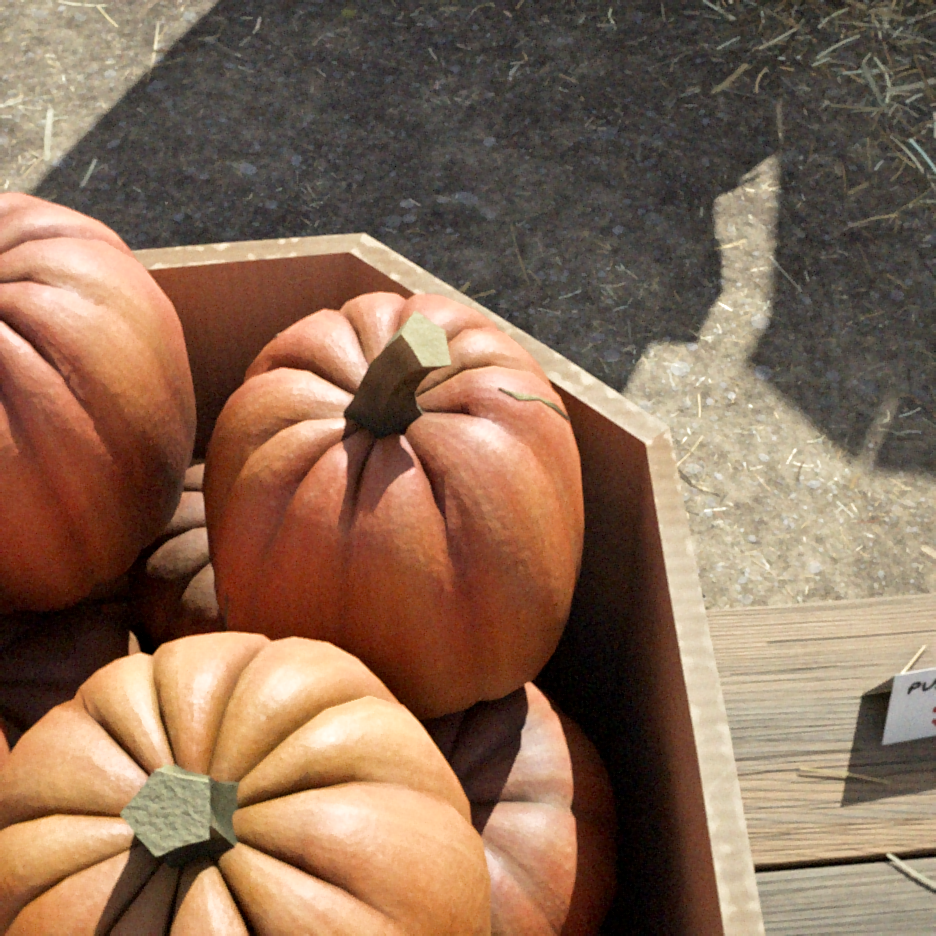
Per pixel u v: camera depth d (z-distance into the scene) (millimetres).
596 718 835
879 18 2961
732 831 493
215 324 695
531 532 507
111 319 511
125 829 373
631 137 2735
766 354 2396
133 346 520
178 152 2720
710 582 2124
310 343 527
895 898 929
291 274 671
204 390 738
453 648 512
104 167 2697
